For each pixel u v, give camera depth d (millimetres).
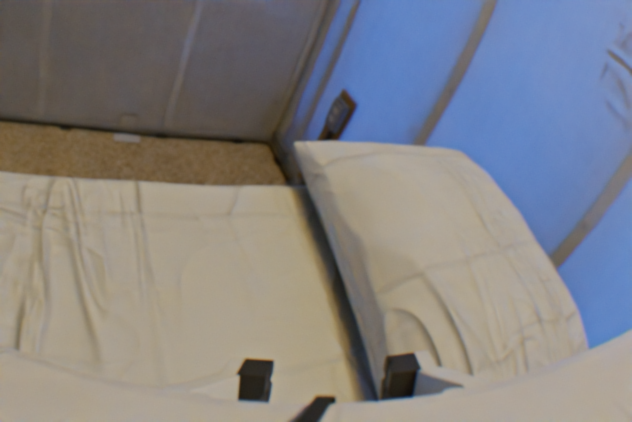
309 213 592
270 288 464
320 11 1614
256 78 1778
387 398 72
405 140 1076
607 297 269
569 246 423
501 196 446
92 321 400
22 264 450
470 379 52
